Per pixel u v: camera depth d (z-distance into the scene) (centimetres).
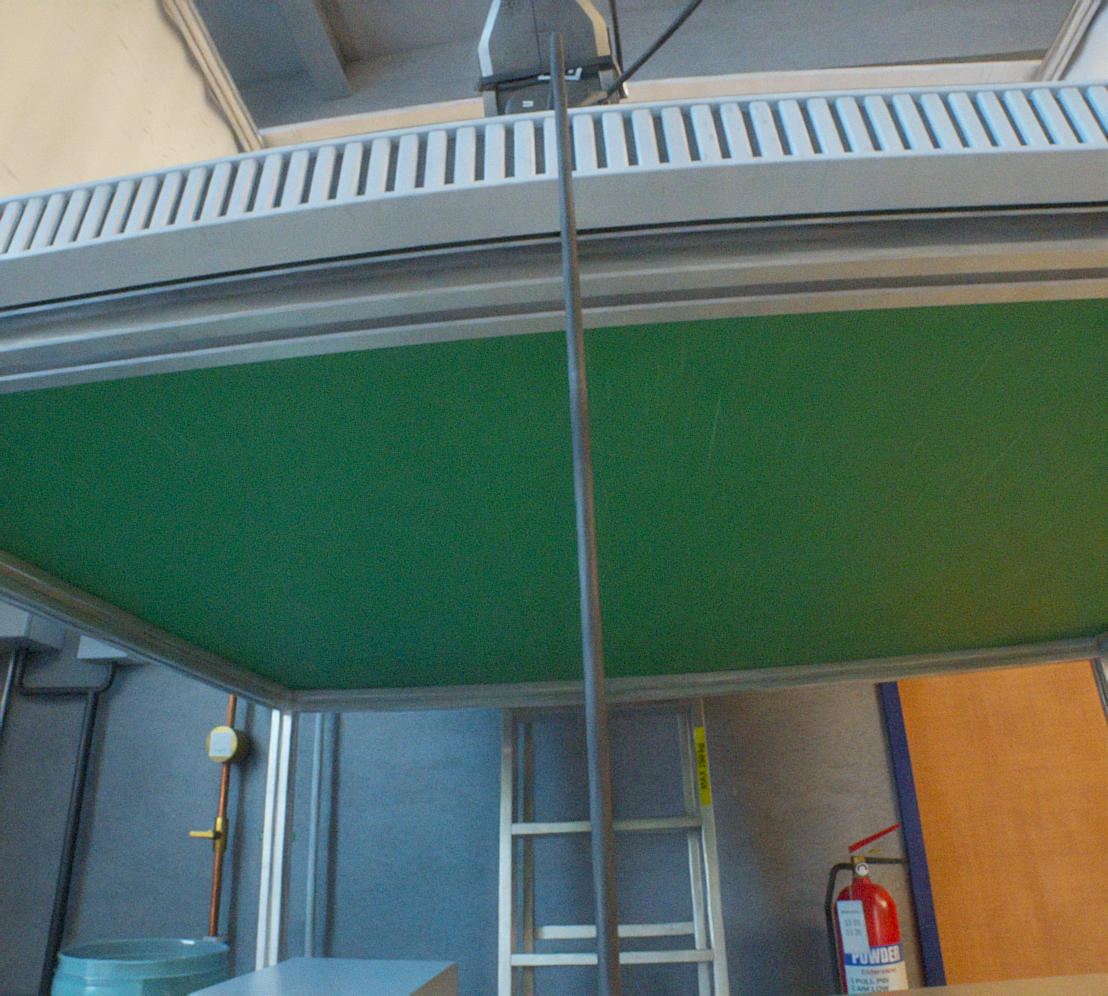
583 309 34.3
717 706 172.3
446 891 163.8
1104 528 73.3
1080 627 116.0
